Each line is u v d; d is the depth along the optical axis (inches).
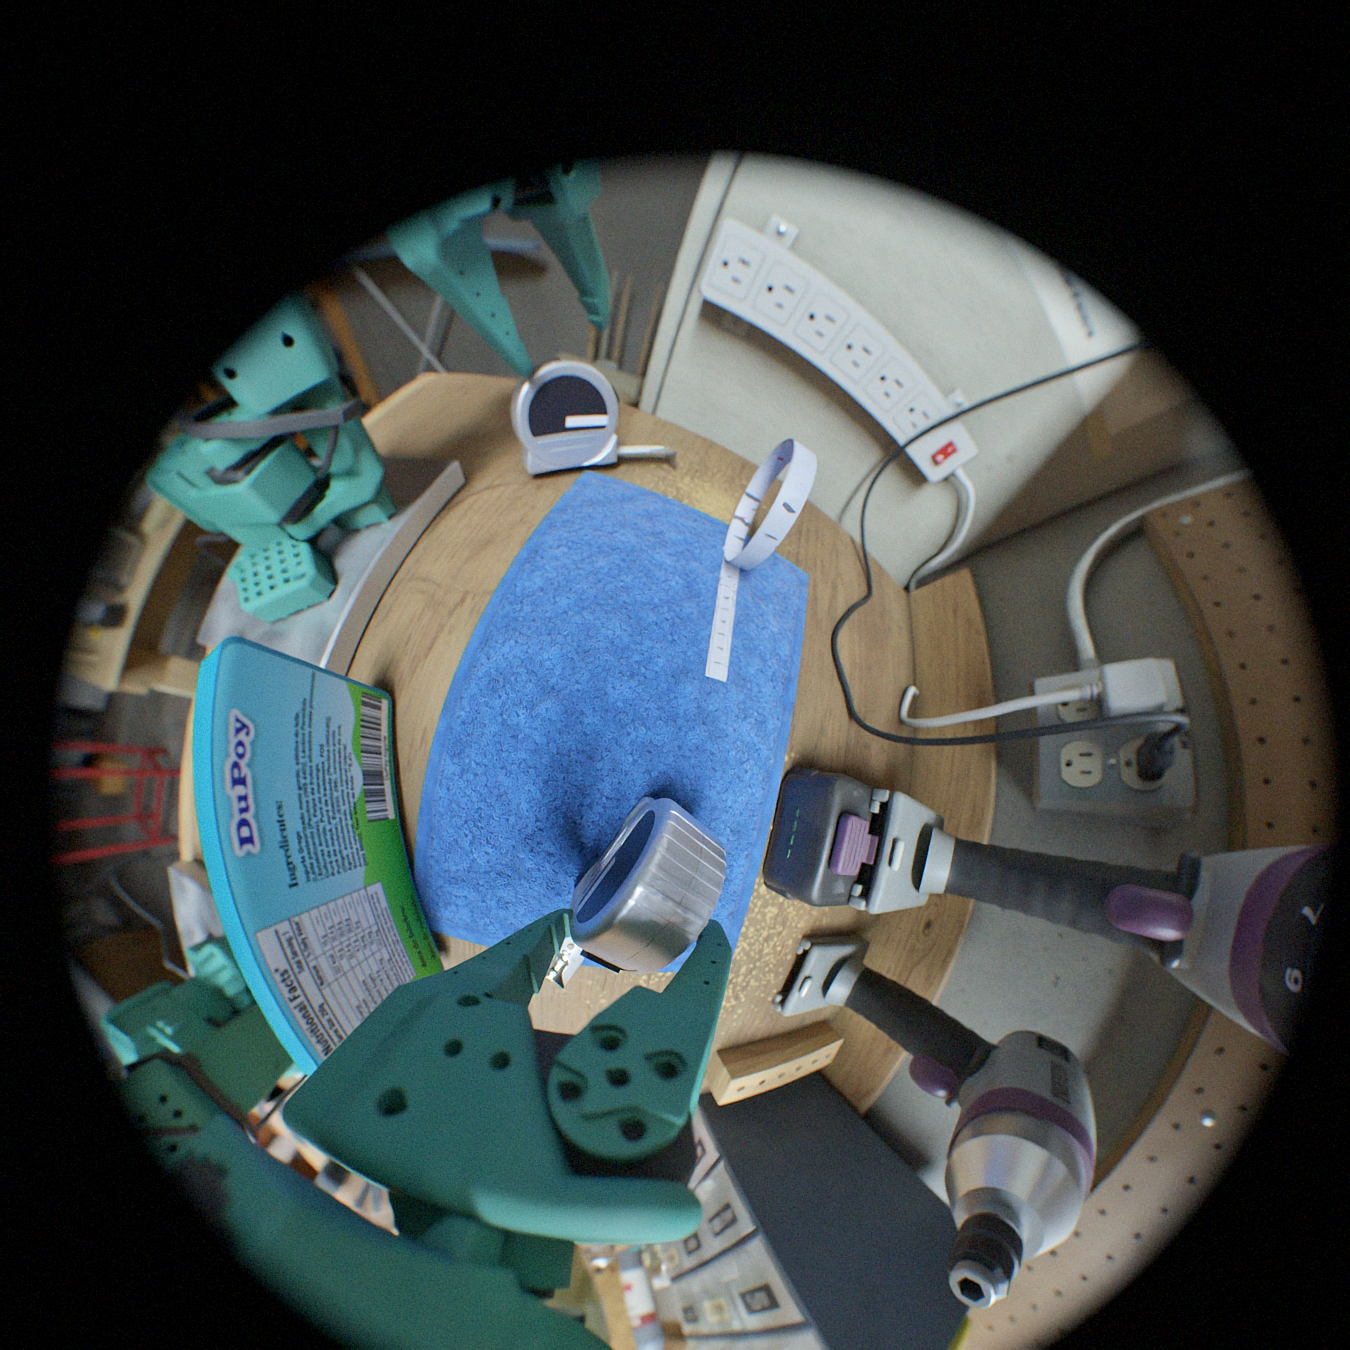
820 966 6.69
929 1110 4.03
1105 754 2.23
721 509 5.40
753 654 5.80
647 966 2.88
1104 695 1.98
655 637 4.99
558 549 3.98
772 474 3.68
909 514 6.07
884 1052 6.18
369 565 2.04
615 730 4.86
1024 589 4.41
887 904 4.67
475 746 3.92
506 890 4.27
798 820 5.59
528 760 4.32
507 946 2.47
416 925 3.23
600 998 5.20
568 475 3.77
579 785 4.70
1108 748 2.16
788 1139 4.72
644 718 5.04
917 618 8.85
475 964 1.99
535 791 4.41
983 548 5.54
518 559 3.70
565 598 4.23
